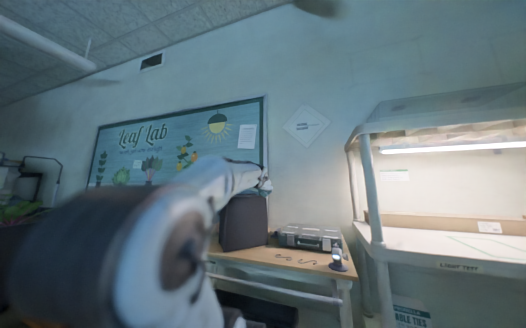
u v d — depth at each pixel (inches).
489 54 38.98
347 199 42.89
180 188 5.99
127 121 78.84
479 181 35.35
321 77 51.73
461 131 26.78
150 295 4.30
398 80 44.34
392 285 36.74
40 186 95.79
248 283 24.91
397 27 47.08
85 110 95.60
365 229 31.65
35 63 92.23
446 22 43.24
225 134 58.95
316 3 57.63
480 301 32.05
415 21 45.80
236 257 28.04
